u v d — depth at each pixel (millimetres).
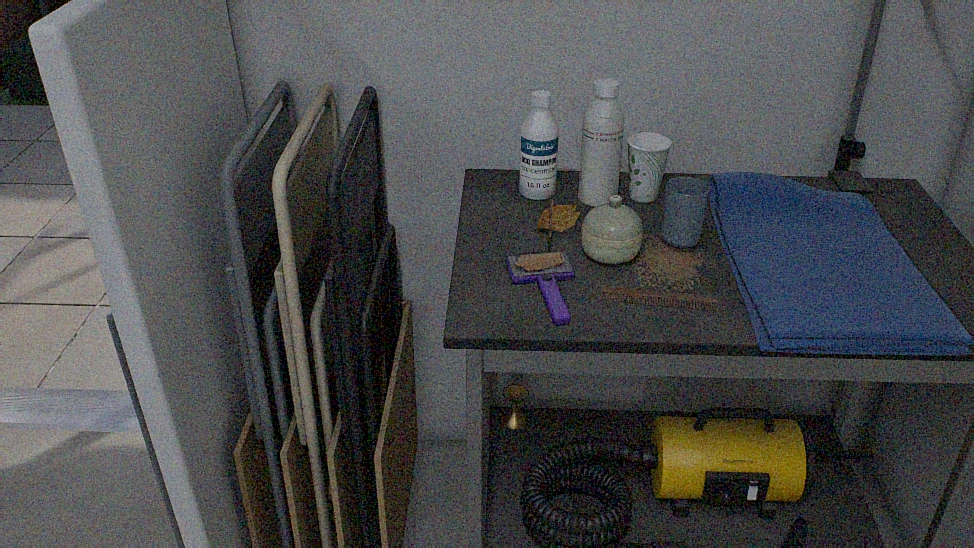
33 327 2596
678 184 1451
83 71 1086
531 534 1662
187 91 1423
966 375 1306
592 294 1349
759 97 1701
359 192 1531
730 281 1383
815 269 1374
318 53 1685
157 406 1338
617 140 1527
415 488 2063
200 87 1479
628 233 1376
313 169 1543
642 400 2114
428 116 1746
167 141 1344
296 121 1761
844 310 1276
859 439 2157
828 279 1350
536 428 1947
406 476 1964
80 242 3022
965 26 1613
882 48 1641
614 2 1614
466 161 1795
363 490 1644
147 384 1315
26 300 2717
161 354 1321
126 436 2203
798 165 1774
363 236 1696
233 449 1643
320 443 1843
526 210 1579
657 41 1650
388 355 1974
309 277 1616
